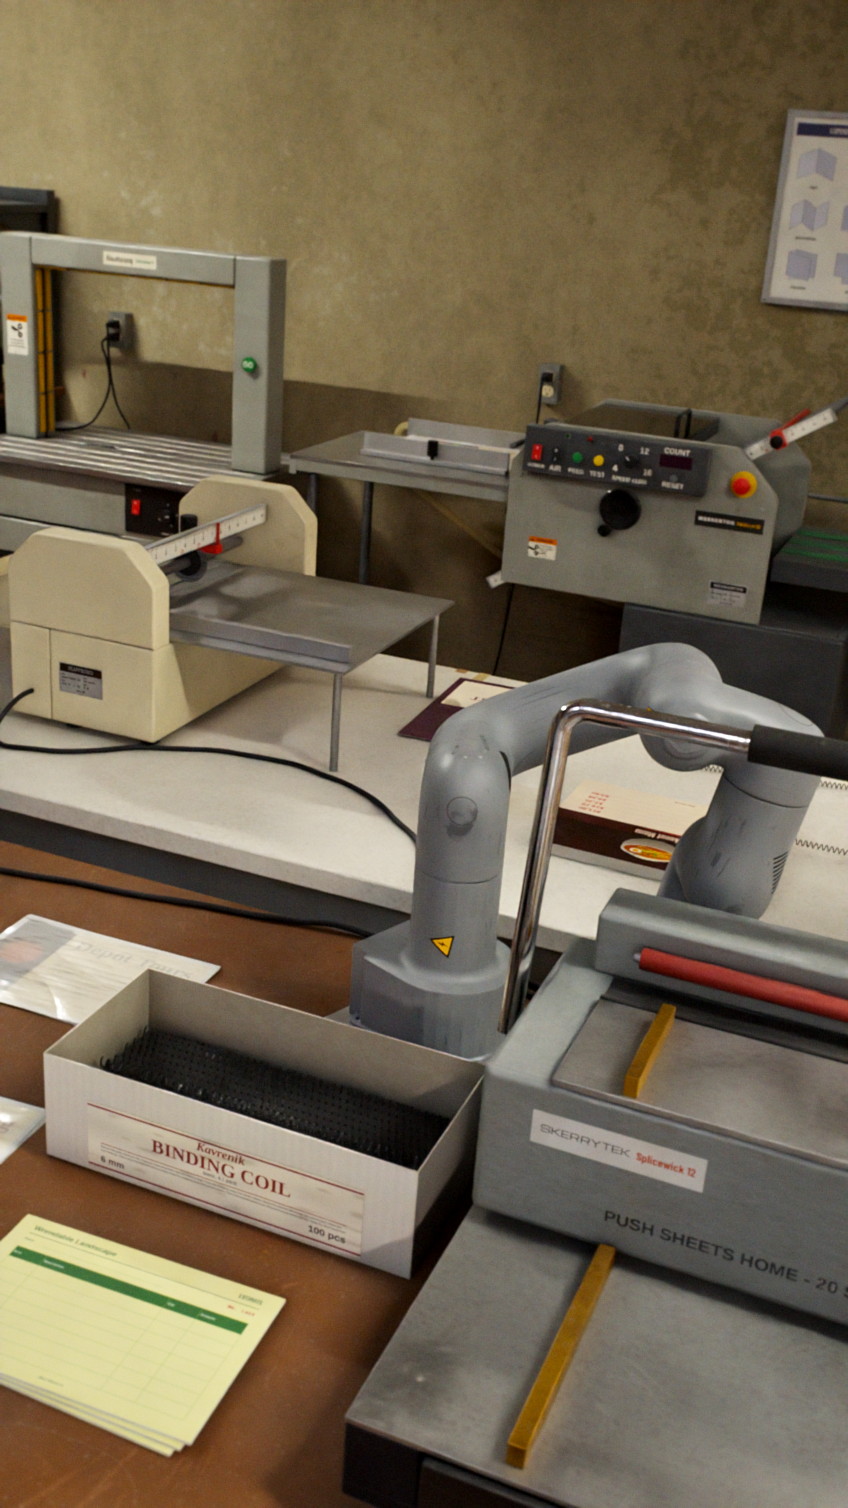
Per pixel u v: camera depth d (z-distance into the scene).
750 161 3.794
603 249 4.004
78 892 1.632
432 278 4.212
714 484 3.419
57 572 1.981
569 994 1.114
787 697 3.495
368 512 4.245
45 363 4.418
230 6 4.184
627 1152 0.997
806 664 3.453
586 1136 1.005
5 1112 1.259
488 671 4.539
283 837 1.795
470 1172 1.209
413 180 4.143
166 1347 1.020
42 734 2.047
